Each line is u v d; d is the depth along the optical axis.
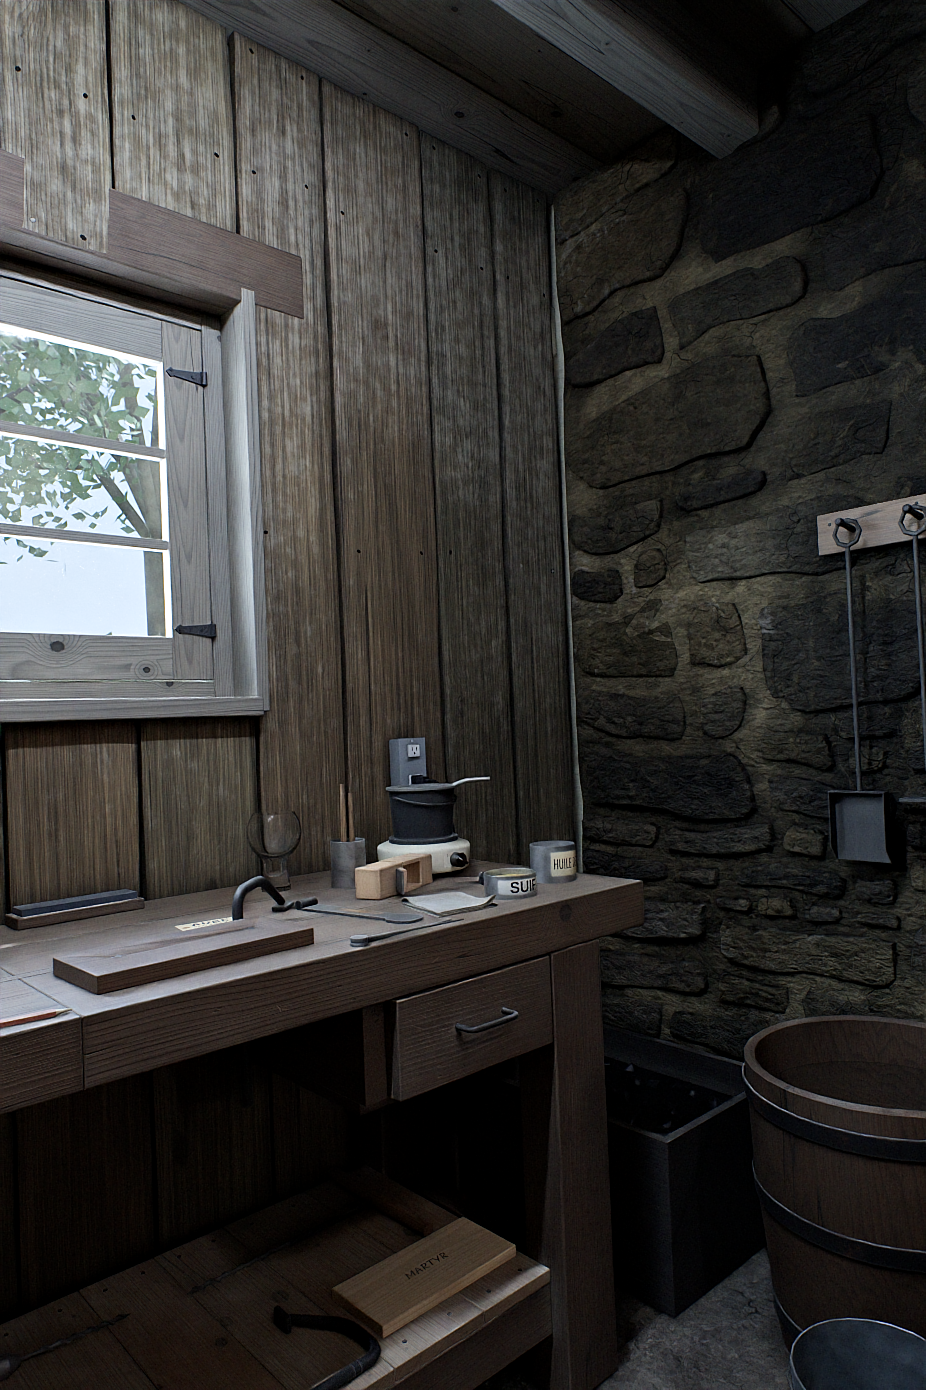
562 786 2.570
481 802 2.360
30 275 1.756
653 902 2.420
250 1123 1.885
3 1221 1.565
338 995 1.273
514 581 2.477
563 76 2.162
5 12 1.653
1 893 1.586
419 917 1.472
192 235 1.881
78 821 1.679
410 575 2.231
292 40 2.012
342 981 1.279
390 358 2.218
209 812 1.852
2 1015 1.056
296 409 2.034
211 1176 1.822
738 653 2.213
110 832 1.718
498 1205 2.135
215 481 1.998
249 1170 1.878
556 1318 1.573
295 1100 1.957
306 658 2.024
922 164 1.893
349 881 1.796
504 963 1.491
